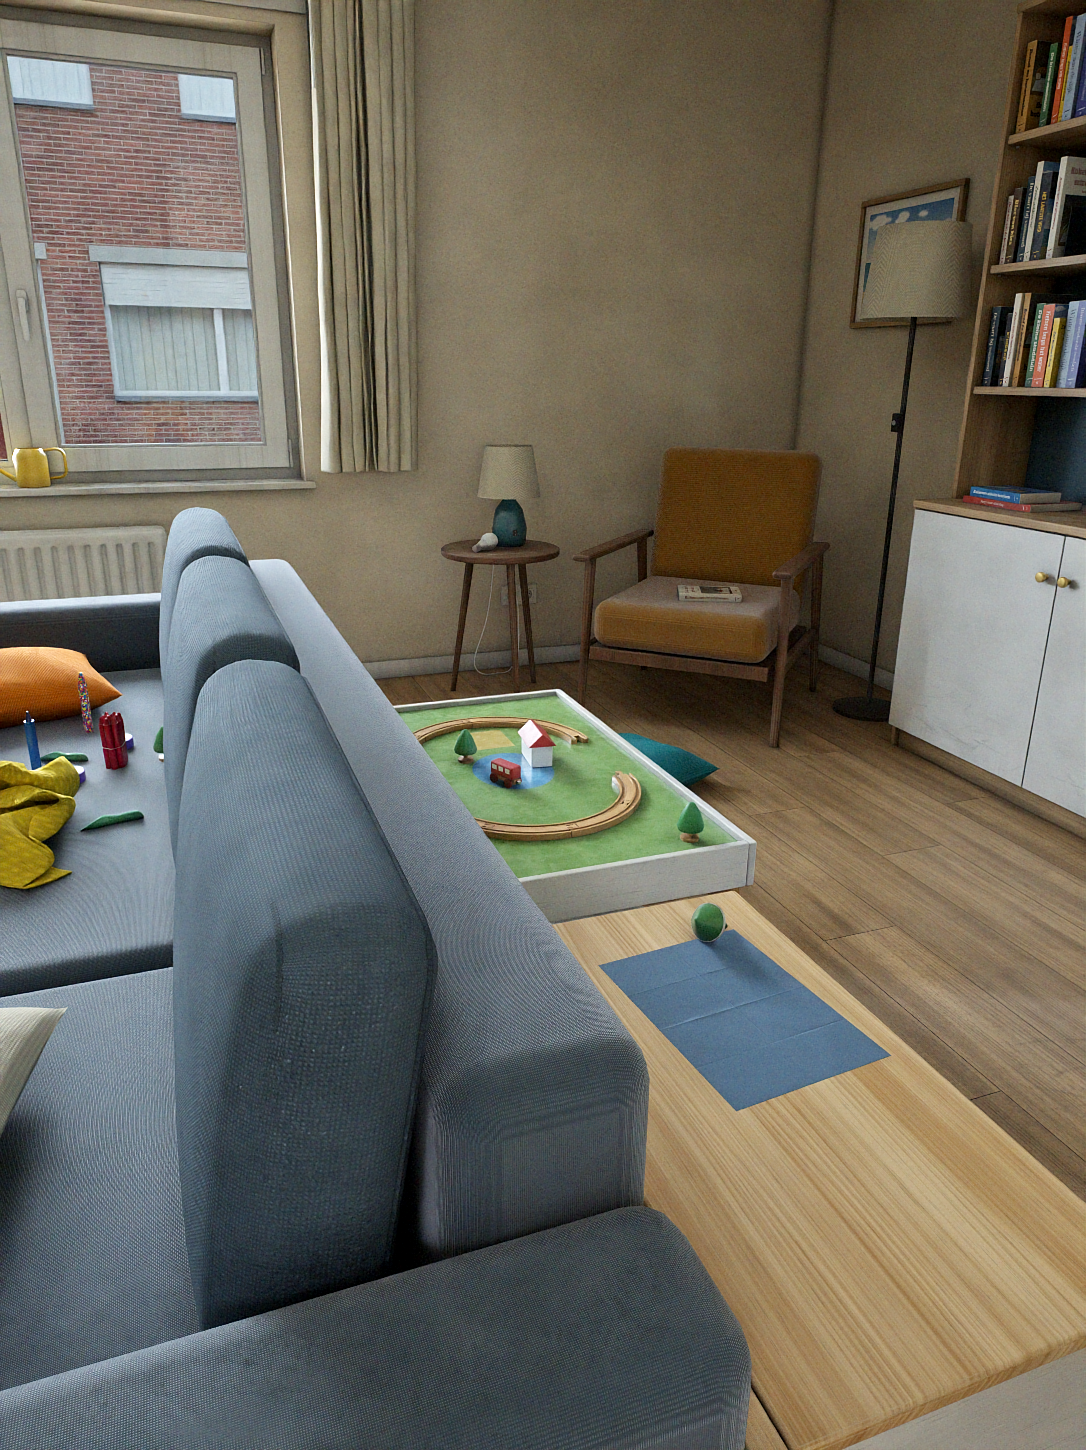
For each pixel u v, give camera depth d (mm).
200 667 1251
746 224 3963
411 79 3247
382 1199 688
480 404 3811
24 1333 786
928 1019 1911
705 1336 616
